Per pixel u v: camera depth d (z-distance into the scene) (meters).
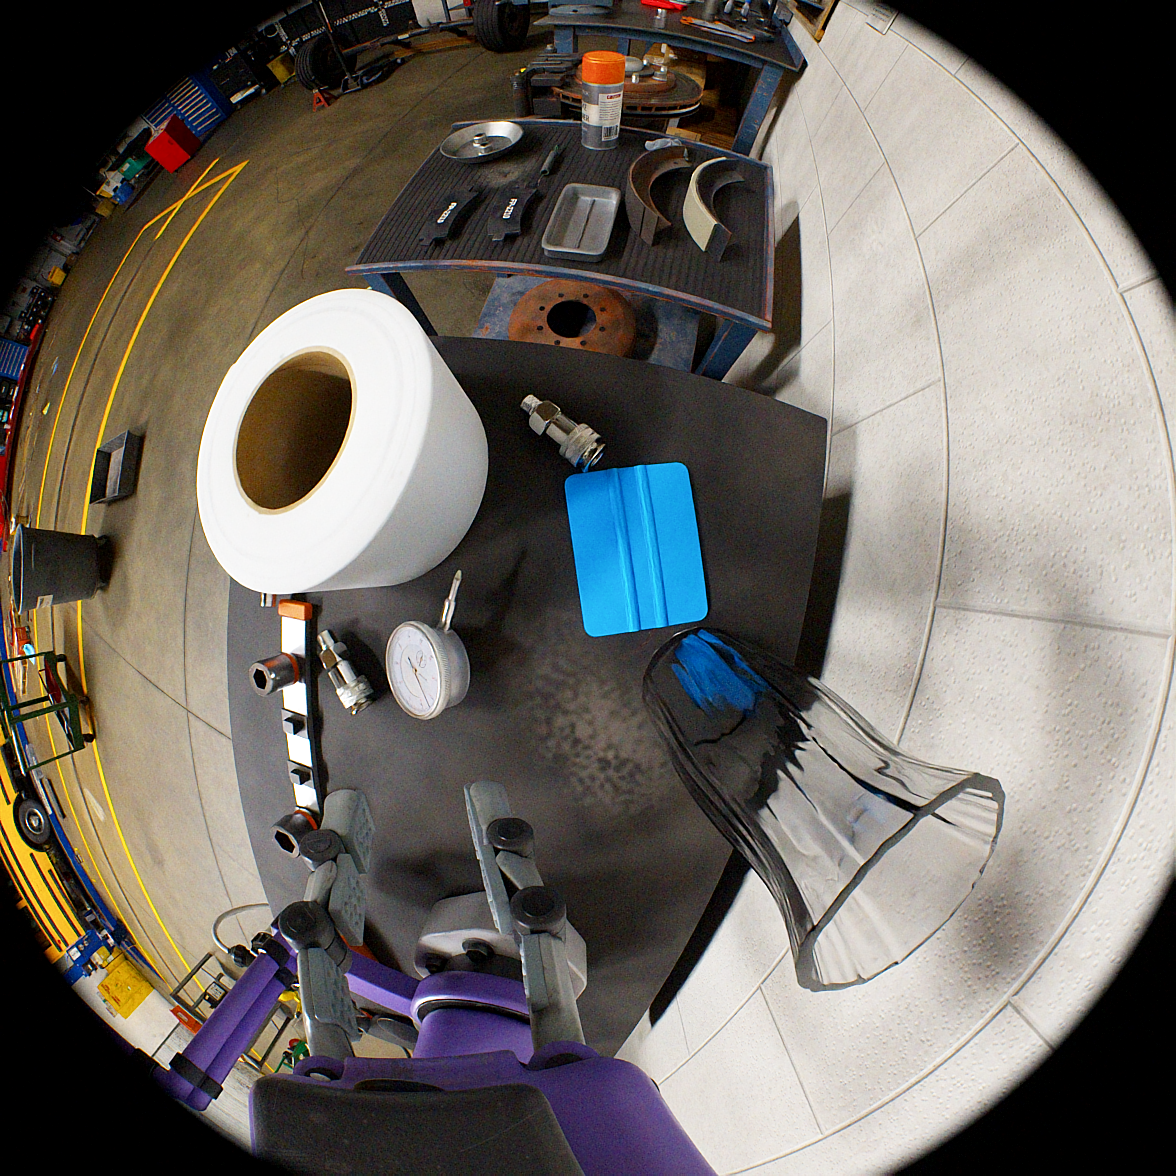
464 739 0.254
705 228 0.378
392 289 0.470
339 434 0.221
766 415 0.246
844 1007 0.145
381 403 0.138
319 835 0.077
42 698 0.889
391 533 0.154
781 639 0.254
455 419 0.172
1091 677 0.083
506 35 0.791
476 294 1.181
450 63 1.012
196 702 1.239
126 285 1.029
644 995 0.273
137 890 1.326
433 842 0.258
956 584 0.209
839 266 0.382
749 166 0.407
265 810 0.256
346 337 0.136
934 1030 0.065
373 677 0.251
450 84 1.049
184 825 1.276
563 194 0.387
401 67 0.986
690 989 0.354
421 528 0.178
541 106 0.398
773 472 0.248
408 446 0.140
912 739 0.220
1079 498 0.099
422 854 0.259
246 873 1.292
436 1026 0.140
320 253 1.141
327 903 0.061
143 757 1.251
